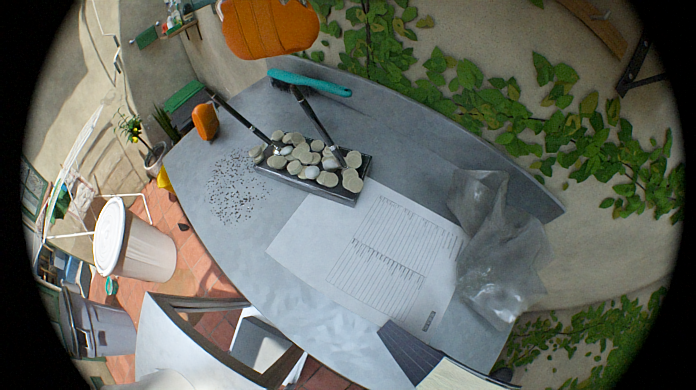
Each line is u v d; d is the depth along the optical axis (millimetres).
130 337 403
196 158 367
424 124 359
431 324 228
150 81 828
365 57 341
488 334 208
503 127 263
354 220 313
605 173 130
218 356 215
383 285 262
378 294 255
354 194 311
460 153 349
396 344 148
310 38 132
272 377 241
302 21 114
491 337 204
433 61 264
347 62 370
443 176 365
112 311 385
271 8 99
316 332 222
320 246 289
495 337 202
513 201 325
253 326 621
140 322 180
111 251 388
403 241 298
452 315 234
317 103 462
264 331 616
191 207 305
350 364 197
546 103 176
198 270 916
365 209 324
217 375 179
